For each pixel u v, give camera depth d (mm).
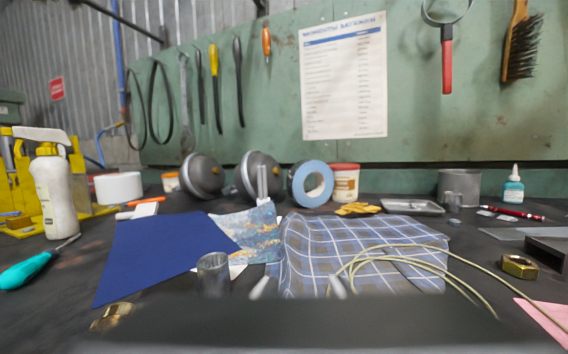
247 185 528
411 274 244
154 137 904
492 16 486
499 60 493
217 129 798
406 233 362
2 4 1563
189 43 838
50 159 380
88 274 273
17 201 493
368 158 647
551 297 192
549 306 181
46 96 1445
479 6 492
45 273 275
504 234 326
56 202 380
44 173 365
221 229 423
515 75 453
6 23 1577
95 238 394
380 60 595
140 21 992
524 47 423
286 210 540
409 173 624
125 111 974
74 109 1314
